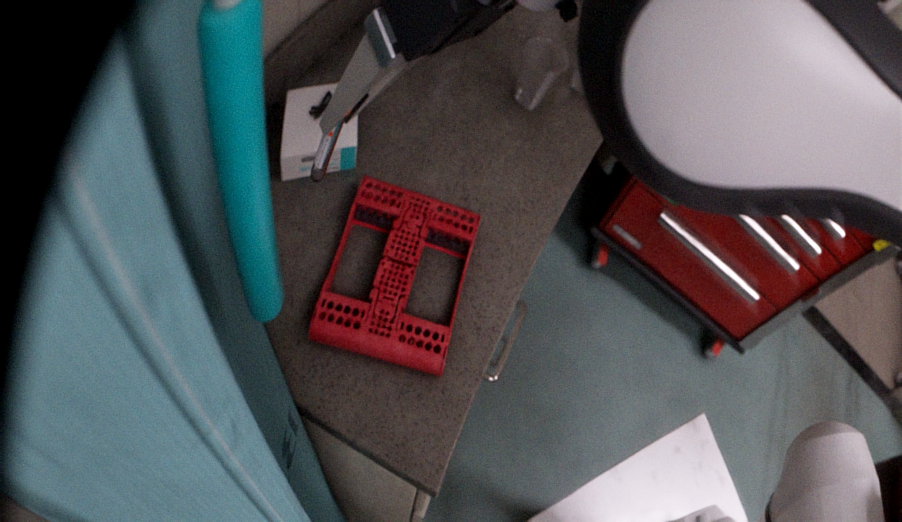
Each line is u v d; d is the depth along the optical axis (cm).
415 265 49.6
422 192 53.1
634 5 10.4
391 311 47.2
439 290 54.1
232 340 17.8
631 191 136.6
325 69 42.4
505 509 138.1
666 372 182.8
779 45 10.9
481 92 59.6
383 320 49.0
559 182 67.3
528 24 66.2
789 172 14.3
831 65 11.5
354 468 56.9
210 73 5.1
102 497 6.6
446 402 53.6
